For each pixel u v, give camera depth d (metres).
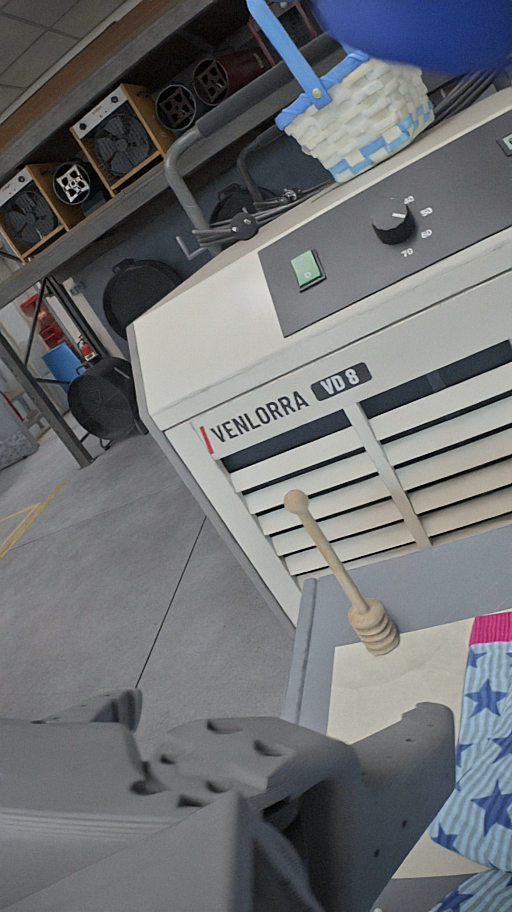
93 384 3.830
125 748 0.069
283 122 0.600
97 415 3.973
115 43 2.606
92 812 0.053
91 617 1.903
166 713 1.275
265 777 0.060
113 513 2.716
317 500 0.502
